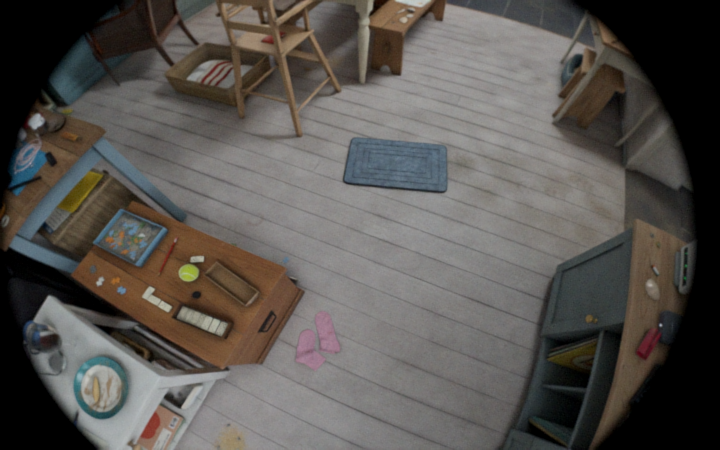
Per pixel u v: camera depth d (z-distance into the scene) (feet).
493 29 8.432
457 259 4.990
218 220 5.410
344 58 7.625
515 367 4.185
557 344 3.988
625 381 2.273
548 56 7.795
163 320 3.165
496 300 4.659
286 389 4.124
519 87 7.060
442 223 5.307
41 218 3.043
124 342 4.026
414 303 4.666
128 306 3.236
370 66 7.438
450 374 4.178
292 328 4.521
